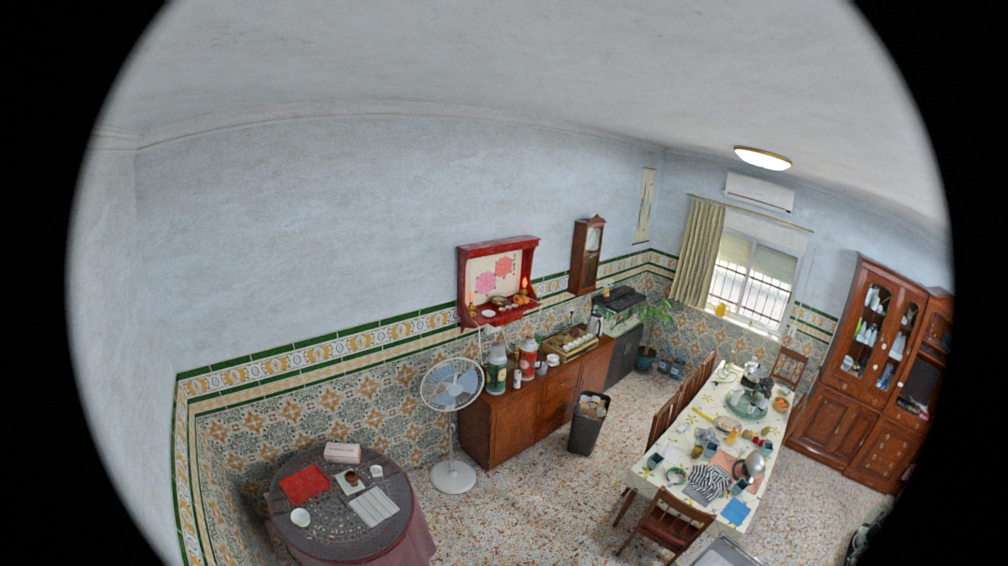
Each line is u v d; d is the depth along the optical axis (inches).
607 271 143.46
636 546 77.54
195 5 7.00
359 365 81.23
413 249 82.60
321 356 73.39
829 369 90.85
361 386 83.22
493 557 75.71
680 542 61.72
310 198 61.98
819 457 91.19
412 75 39.70
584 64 30.73
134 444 19.11
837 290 96.18
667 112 51.00
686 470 73.06
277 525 48.54
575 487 101.74
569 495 98.55
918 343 52.90
